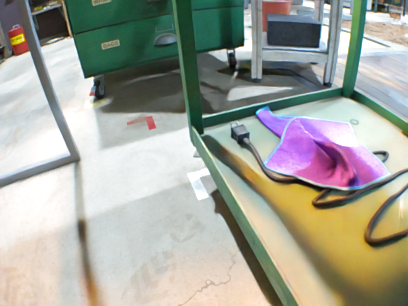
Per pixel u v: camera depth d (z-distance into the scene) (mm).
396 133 442
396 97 846
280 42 917
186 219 489
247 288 364
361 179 348
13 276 379
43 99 1116
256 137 467
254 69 957
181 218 492
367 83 959
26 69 1816
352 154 390
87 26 804
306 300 225
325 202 321
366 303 207
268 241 292
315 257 265
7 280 370
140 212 510
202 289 370
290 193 350
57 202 544
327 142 384
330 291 228
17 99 1198
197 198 531
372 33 1918
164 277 391
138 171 616
